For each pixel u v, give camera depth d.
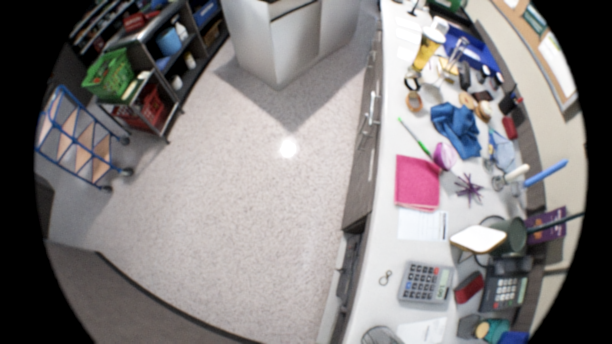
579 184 0.232
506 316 0.345
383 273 0.436
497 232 0.365
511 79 0.599
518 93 0.561
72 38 0.965
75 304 0.350
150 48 1.447
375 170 0.706
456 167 0.532
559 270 0.236
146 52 1.005
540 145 0.462
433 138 0.563
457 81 0.664
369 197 0.710
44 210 1.054
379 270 0.439
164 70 1.296
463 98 0.612
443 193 0.504
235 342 0.962
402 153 0.543
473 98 0.638
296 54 1.526
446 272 0.412
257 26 1.188
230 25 1.368
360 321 0.394
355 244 0.926
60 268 0.458
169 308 1.036
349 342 0.374
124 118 1.293
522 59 0.517
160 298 1.113
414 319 0.388
